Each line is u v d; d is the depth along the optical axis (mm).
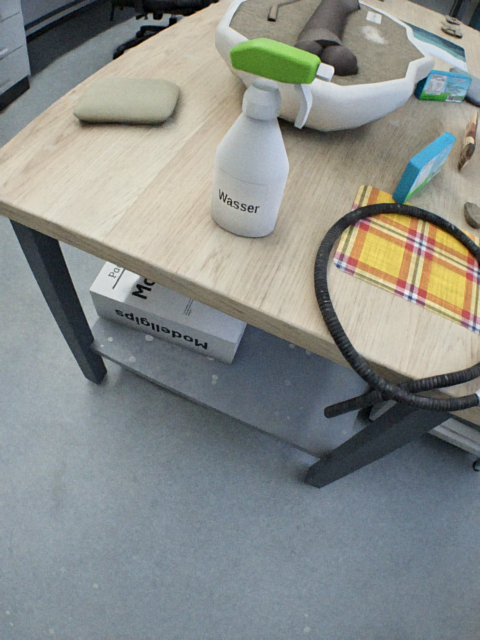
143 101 585
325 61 506
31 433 1136
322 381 1055
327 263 495
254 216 481
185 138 602
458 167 640
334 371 1071
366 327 468
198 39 792
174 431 1186
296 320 465
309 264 504
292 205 550
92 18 2599
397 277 506
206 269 488
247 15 617
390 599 970
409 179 529
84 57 2203
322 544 1056
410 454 1200
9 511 1012
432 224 561
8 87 1770
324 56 505
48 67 2141
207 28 831
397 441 671
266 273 492
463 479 1163
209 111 642
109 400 1212
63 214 513
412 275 510
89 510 1050
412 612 945
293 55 318
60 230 515
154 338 1074
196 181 557
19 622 845
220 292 475
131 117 589
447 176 627
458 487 1150
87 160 565
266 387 1036
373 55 574
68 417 1173
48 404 1185
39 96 1959
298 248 515
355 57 509
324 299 462
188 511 1079
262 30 575
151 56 737
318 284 475
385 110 547
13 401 1175
